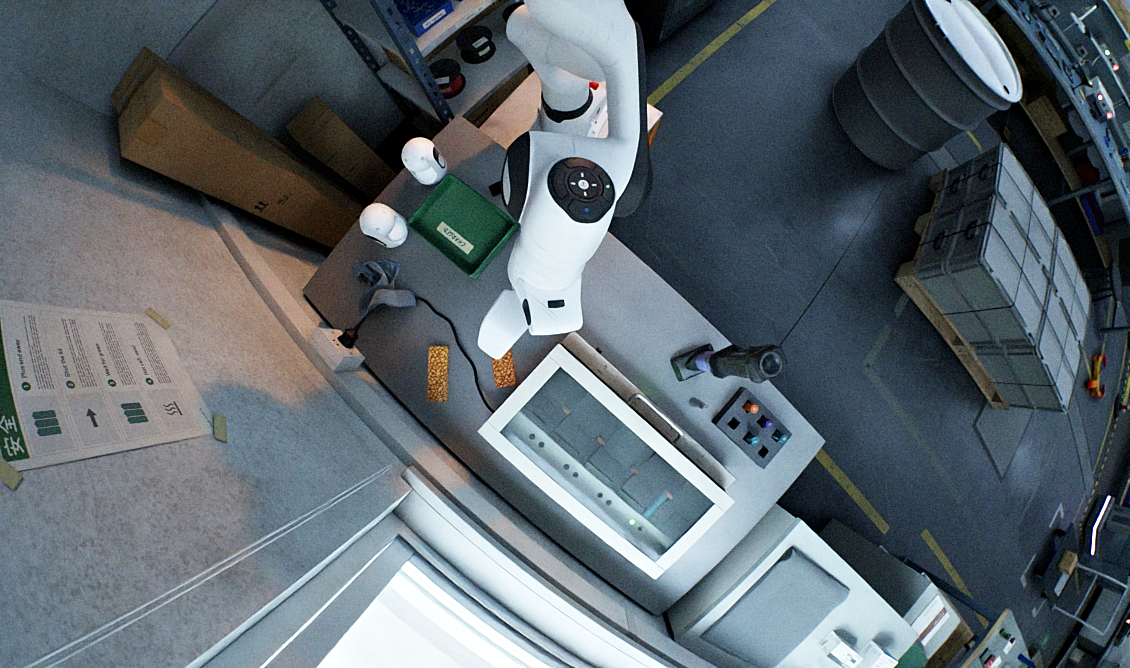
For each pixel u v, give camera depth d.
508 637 0.559
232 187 0.752
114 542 0.162
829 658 0.714
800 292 1.602
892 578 0.993
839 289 1.593
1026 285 0.983
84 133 0.388
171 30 0.512
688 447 0.775
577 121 0.932
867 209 1.601
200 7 0.534
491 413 0.857
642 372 0.847
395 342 0.874
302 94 1.062
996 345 1.210
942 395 1.534
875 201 1.600
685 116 1.661
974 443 1.503
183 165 0.585
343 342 0.731
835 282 1.595
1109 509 1.067
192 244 0.595
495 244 0.869
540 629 0.612
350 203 1.311
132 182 0.498
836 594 0.709
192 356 0.414
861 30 1.644
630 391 0.785
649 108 1.016
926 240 1.425
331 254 0.892
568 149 0.414
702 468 0.771
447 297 0.873
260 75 0.867
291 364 0.632
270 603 0.263
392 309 0.878
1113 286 0.996
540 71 0.760
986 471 1.485
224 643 0.203
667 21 1.484
